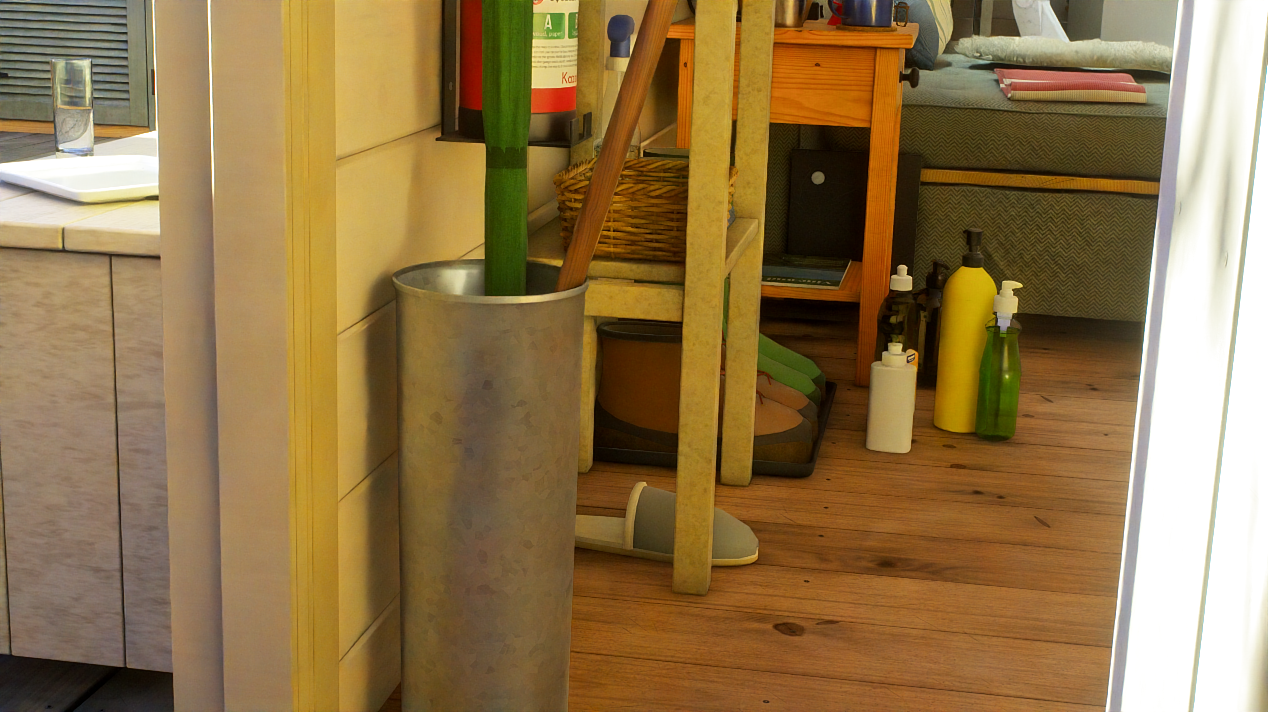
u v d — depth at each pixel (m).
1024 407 2.747
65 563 1.529
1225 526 0.457
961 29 7.830
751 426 2.284
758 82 2.182
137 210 1.530
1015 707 1.667
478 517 1.465
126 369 1.477
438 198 1.681
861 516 2.204
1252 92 0.450
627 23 2.111
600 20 2.204
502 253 1.535
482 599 1.483
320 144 1.306
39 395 1.497
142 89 5.594
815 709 1.648
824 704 1.660
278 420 1.286
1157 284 0.616
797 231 3.193
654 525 2.017
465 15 1.628
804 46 2.742
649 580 1.962
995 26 7.801
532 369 1.445
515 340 1.432
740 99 2.191
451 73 1.682
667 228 1.891
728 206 2.014
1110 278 3.131
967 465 2.432
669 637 1.806
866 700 1.671
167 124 1.263
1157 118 3.054
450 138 1.643
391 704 1.630
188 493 1.325
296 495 1.310
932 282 2.823
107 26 5.577
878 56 2.716
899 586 1.968
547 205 2.161
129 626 1.531
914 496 2.290
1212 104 0.511
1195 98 0.545
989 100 3.124
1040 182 3.127
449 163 1.710
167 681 1.663
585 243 1.466
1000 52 3.524
